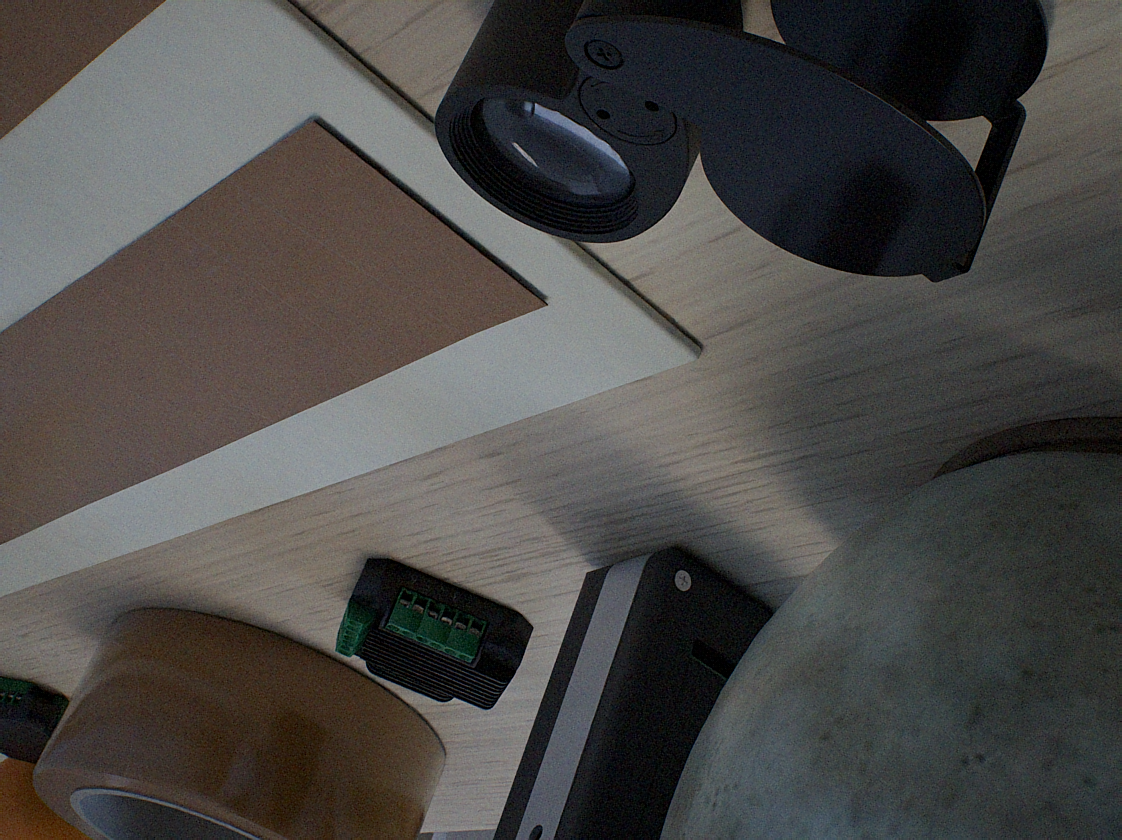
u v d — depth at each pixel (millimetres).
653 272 266
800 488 306
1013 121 209
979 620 220
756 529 324
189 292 312
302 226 282
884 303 254
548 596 381
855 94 180
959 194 187
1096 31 200
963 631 220
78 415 373
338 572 409
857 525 311
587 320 278
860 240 202
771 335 270
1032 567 225
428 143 253
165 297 317
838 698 224
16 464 409
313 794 445
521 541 362
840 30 209
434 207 266
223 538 415
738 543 331
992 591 223
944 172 185
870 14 205
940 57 206
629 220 223
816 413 284
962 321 252
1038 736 205
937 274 202
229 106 262
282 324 311
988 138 212
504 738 469
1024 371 257
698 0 197
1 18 262
